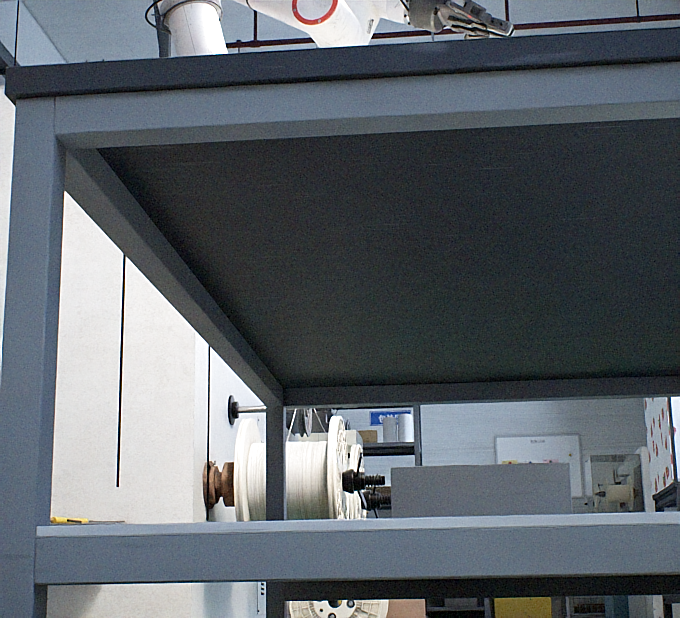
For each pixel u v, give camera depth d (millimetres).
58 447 3564
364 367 2862
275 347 2634
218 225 1805
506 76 1300
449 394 3065
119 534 1220
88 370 3613
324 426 5464
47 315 1292
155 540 1215
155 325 3625
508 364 2853
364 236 1869
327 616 5091
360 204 1723
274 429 3088
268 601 2983
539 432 11426
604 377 3031
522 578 2937
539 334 2549
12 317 1289
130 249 1759
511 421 11480
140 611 3421
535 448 11381
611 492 8516
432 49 1306
